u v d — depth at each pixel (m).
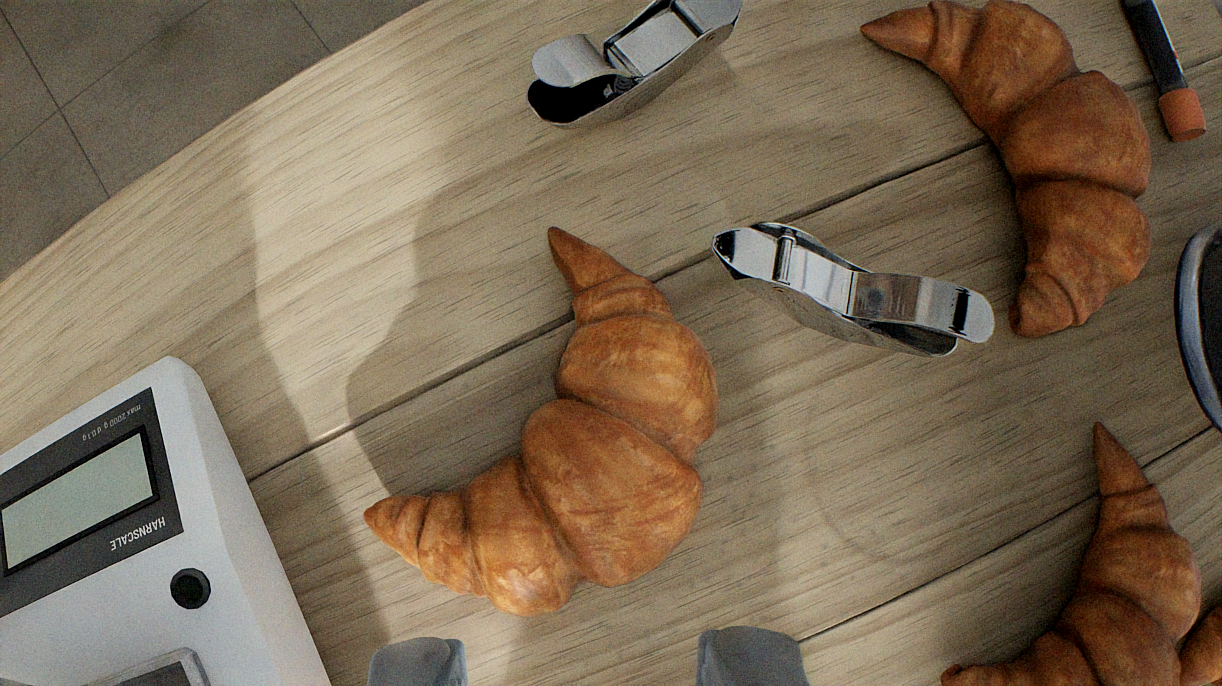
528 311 0.226
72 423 0.276
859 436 0.186
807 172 0.169
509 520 0.206
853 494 0.191
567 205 0.210
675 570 0.226
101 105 1.097
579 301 0.199
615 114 0.187
